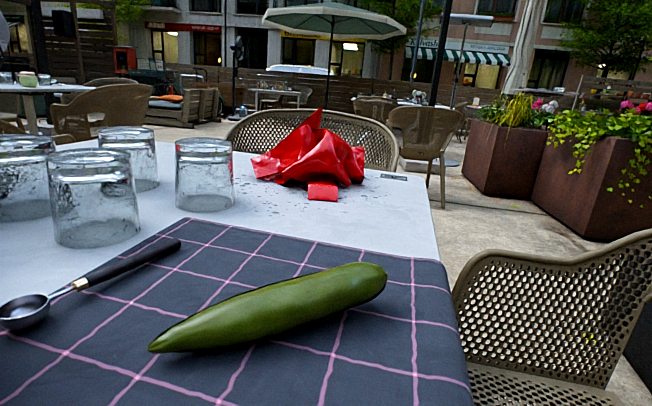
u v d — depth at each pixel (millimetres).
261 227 413
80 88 2612
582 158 2477
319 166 565
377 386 203
